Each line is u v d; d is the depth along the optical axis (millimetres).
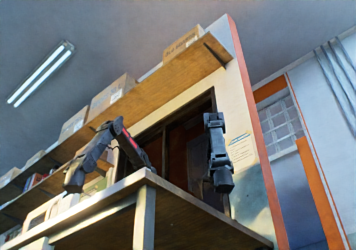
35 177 3043
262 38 3249
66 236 1120
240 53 2312
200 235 1214
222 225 1150
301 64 3421
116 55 3397
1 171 5020
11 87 3716
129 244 1277
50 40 3249
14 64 3469
